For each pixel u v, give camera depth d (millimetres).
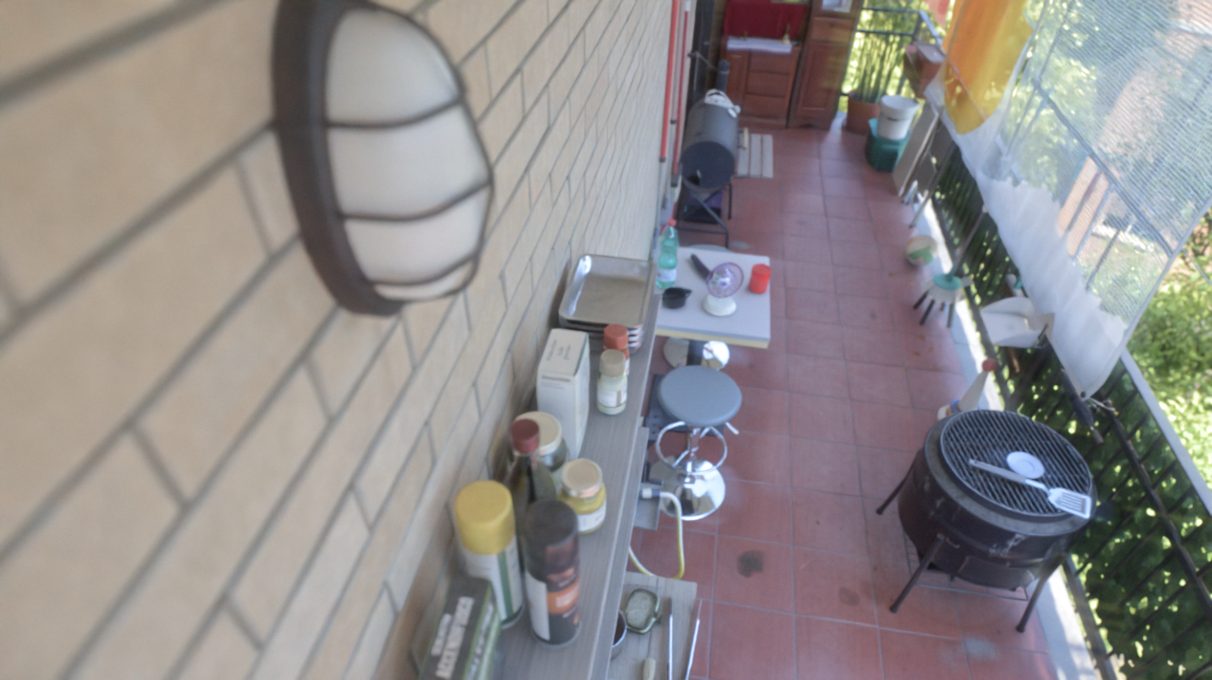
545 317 1119
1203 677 2040
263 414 393
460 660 595
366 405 518
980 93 3978
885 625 2789
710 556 3019
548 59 919
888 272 4658
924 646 2725
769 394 3772
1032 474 2436
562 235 1174
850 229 5061
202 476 343
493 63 701
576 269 1210
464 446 779
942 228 4712
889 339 4134
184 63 296
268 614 419
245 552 388
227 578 374
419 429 631
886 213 5243
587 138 1287
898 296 4457
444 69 390
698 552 3033
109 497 287
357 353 491
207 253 328
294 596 451
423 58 374
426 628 722
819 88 6098
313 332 432
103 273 270
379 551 576
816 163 5846
